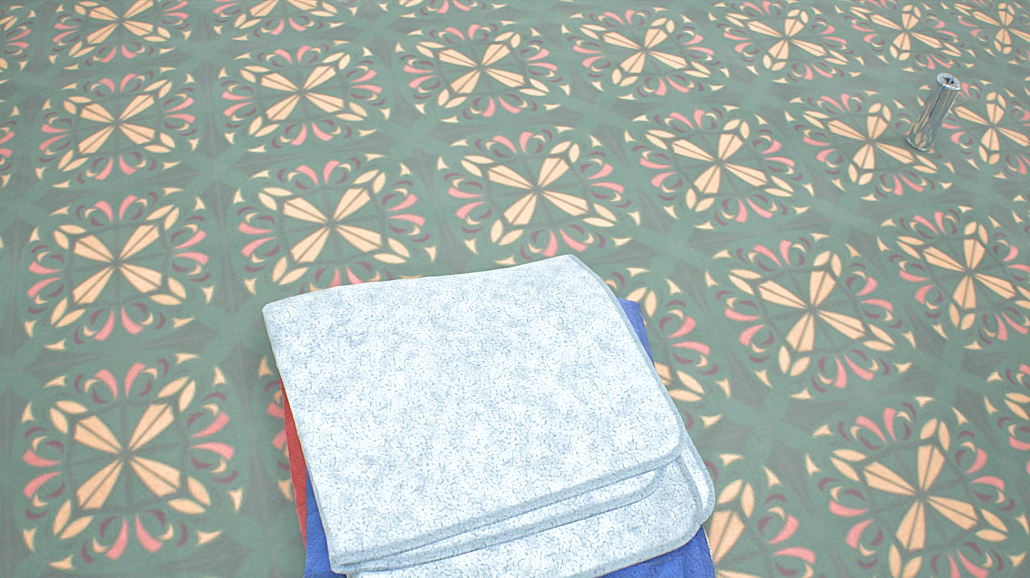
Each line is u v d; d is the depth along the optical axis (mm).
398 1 567
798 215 475
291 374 346
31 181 436
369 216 443
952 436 393
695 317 423
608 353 373
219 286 406
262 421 363
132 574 314
